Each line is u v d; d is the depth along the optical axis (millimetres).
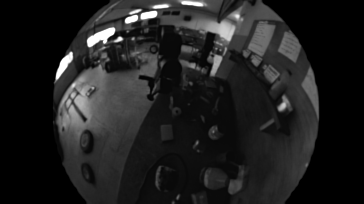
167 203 212
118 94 1523
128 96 1547
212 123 502
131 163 290
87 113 1026
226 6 956
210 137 433
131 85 1745
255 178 186
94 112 1115
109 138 985
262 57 283
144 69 2223
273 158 152
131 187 218
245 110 443
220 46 4735
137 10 1888
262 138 254
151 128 414
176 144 394
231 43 860
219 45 4693
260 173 177
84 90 1240
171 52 228
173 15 3226
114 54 1666
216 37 4138
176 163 341
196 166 346
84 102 1118
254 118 346
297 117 84
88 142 680
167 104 520
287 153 94
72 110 785
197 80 736
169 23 3808
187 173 311
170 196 239
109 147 906
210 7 1750
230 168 353
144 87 1772
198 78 752
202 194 239
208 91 672
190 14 2999
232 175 328
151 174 287
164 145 379
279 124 110
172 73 231
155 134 401
